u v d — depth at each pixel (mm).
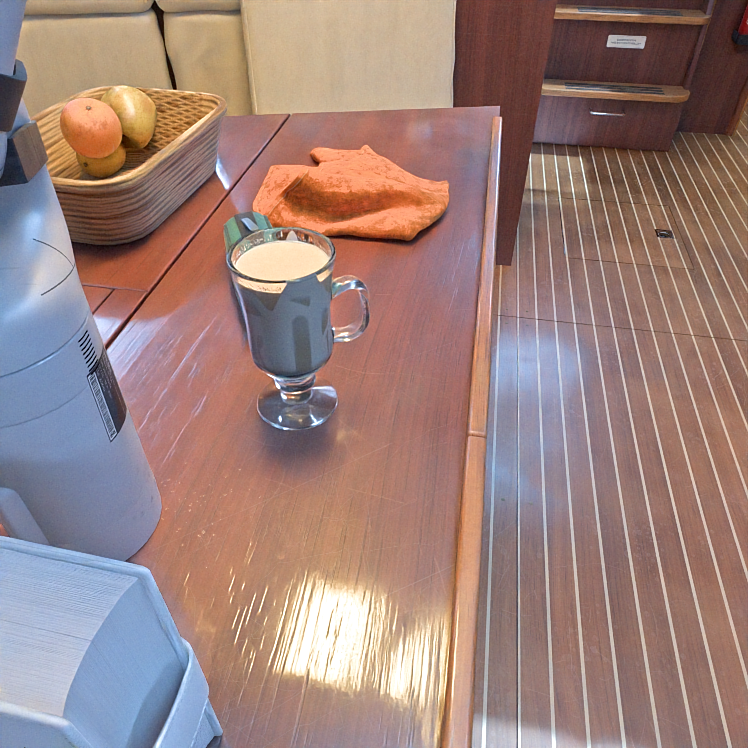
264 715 337
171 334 589
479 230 747
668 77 2586
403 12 1346
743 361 1670
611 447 1435
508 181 1839
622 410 1527
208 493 449
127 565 220
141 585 223
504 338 1740
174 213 773
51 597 215
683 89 2568
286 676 353
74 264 316
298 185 705
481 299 617
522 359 1672
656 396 1565
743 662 1066
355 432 496
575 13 2438
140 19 1406
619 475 1373
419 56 1394
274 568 404
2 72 211
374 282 659
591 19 2442
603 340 1736
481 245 720
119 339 583
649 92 2533
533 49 1597
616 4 2515
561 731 983
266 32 1335
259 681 351
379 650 365
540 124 2757
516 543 1246
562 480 1362
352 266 683
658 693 1027
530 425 1487
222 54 1464
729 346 1718
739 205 2364
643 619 1123
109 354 566
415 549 416
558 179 2532
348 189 715
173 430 496
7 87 214
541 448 1432
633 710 1007
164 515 435
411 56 1391
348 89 1408
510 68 1633
